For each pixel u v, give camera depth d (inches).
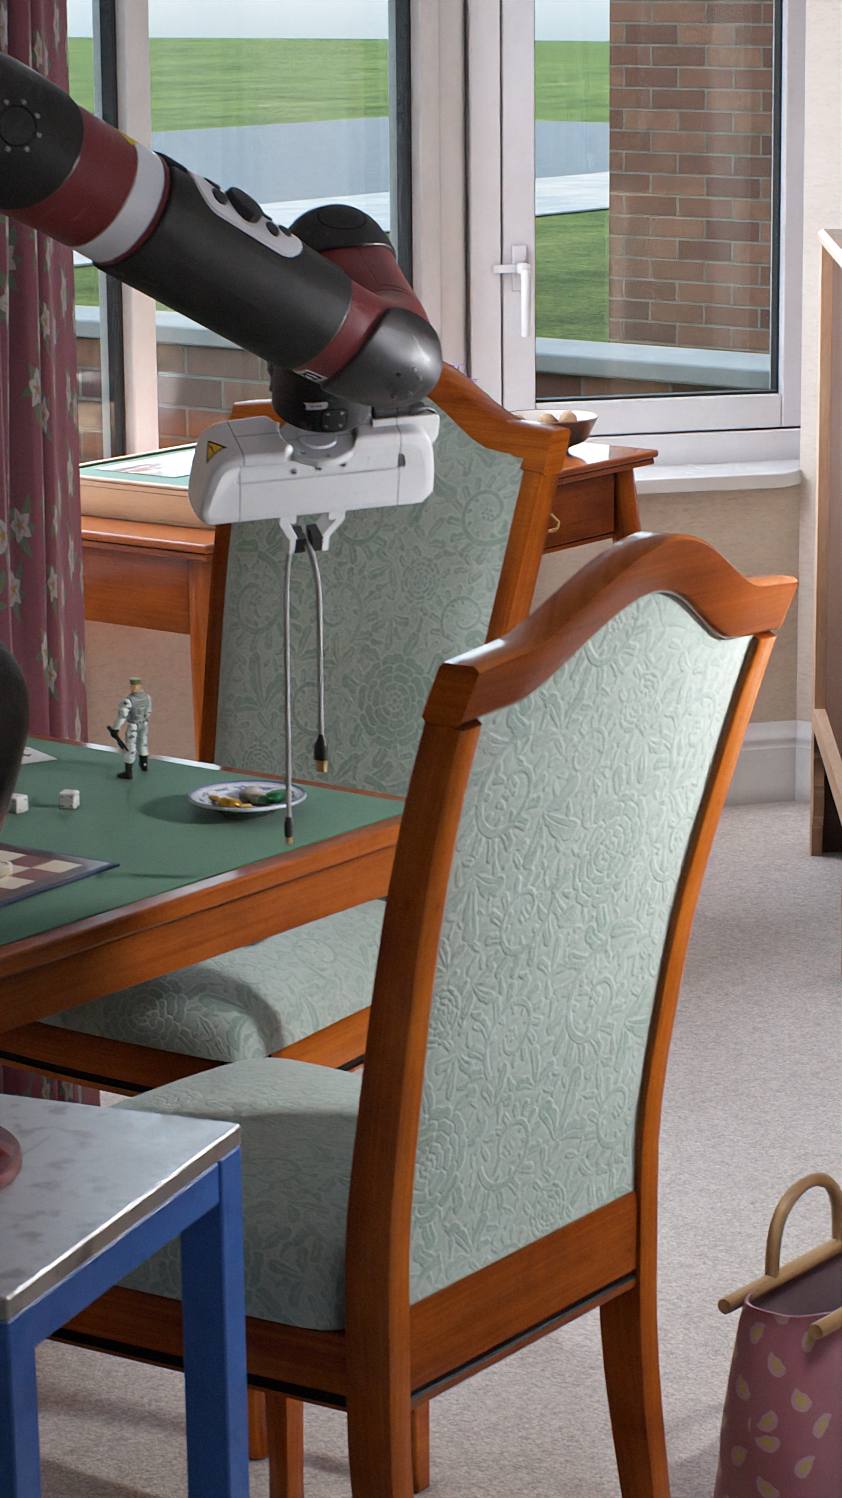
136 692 129.81
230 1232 96.18
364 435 108.30
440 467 143.83
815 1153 169.23
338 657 145.84
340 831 122.23
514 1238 108.37
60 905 112.84
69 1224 88.58
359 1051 137.19
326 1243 105.80
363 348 98.10
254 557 148.95
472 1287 106.60
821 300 216.27
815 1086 179.31
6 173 89.62
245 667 148.86
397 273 102.14
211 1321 96.49
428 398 145.51
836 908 212.91
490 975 102.85
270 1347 105.67
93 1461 134.68
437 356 100.68
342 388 99.16
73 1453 135.42
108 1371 143.39
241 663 149.03
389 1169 101.49
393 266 102.44
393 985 99.54
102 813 125.01
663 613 102.43
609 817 105.25
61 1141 94.85
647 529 233.35
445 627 142.87
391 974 99.47
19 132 89.23
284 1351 105.42
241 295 94.94
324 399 105.58
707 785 109.90
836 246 204.53
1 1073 155.81
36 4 149.58
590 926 106.86
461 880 99.49
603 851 105.78
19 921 110.98
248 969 133.34
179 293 94.36
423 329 99.97
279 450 107.13
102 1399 140.57
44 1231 88.09
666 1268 154.46
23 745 90.86
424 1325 104.73
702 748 108.53
